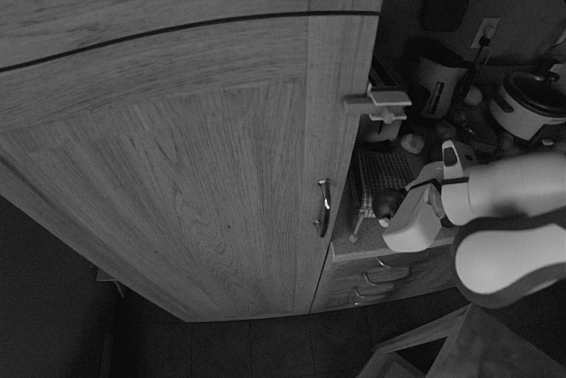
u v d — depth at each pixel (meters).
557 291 1.280
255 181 0.425
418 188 0.471
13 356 0.747
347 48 0.258
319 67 0.275
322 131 0.350
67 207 0.444
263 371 1.229
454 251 0.278
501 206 0.296
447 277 1.071
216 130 0.337
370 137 0.723
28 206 0.426
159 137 0.337
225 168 0.396
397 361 1.077
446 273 1.012
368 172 0.644
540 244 0.201
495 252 0.230
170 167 0.384
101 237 0.539
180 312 1.100
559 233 0.190
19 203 0.416
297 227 0.557
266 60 0.266
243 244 0.598
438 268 0.923
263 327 1.357
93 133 0.320
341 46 0.256
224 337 1.335
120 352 1.289
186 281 0.776
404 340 0.853
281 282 0.836
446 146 0.385
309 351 1.272
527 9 0.720
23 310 0.817
